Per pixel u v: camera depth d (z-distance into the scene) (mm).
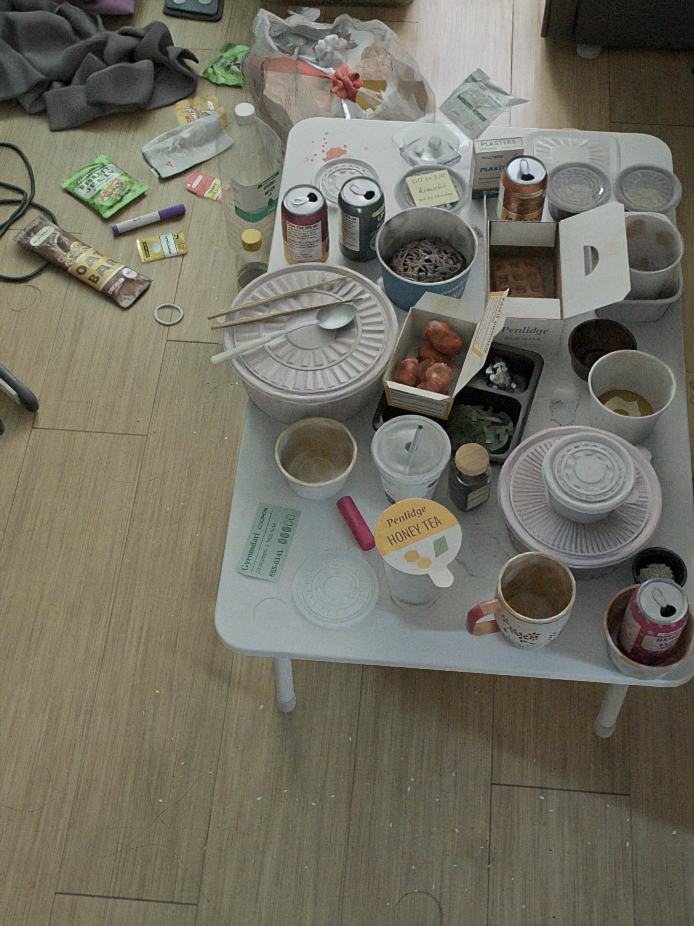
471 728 1847
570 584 1515
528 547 1561
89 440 2114
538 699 1869
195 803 1795
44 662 1909
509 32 2624
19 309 2260
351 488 1687
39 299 2272
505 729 1846
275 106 2296
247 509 1673
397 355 1702
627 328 1821
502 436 1701
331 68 2352
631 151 2002
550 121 2489
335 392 1655
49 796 1803
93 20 2614
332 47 2296
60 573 1986
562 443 1565
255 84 2331
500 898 1723
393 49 2379
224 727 1852
